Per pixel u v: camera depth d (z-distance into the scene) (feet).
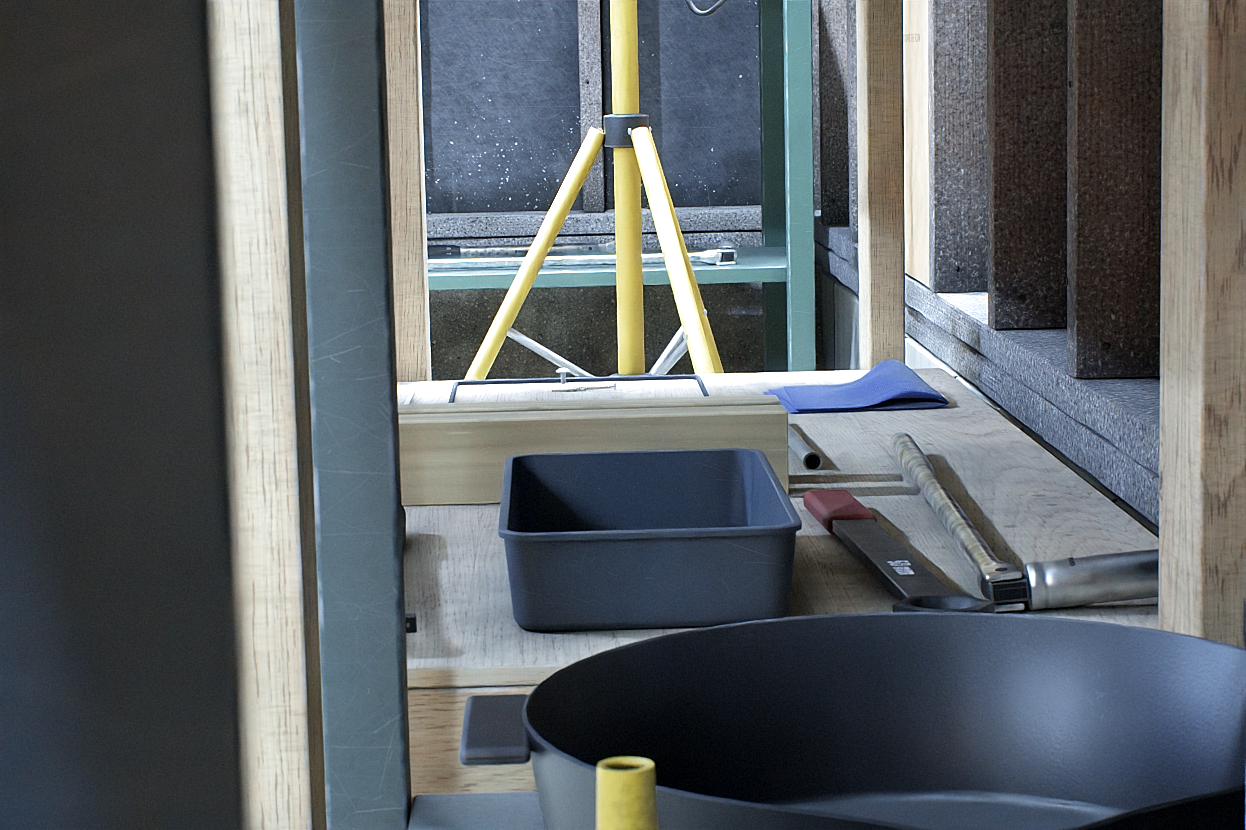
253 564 4.337
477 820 3.955
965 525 5.583
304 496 4.420
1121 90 7.166
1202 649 3.763
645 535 4.873
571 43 15.640
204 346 0.570
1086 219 7.212
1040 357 7.832
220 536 0.576
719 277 12.374
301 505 4.365
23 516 0.574
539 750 3.298
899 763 3.976
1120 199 7.207
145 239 0.566
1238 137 4.287
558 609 4.911
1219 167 4.293
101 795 0.583
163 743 0.582
